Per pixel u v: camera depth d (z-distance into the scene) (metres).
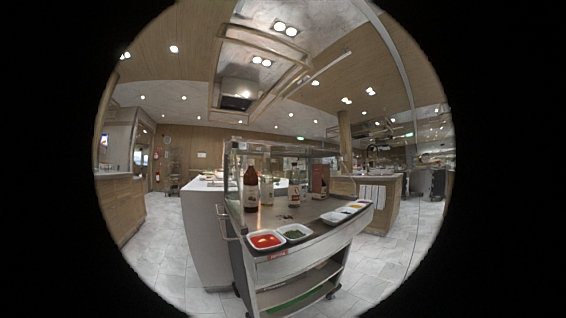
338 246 0.347
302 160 9.189
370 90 1.811
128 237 0.634
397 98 1.731
